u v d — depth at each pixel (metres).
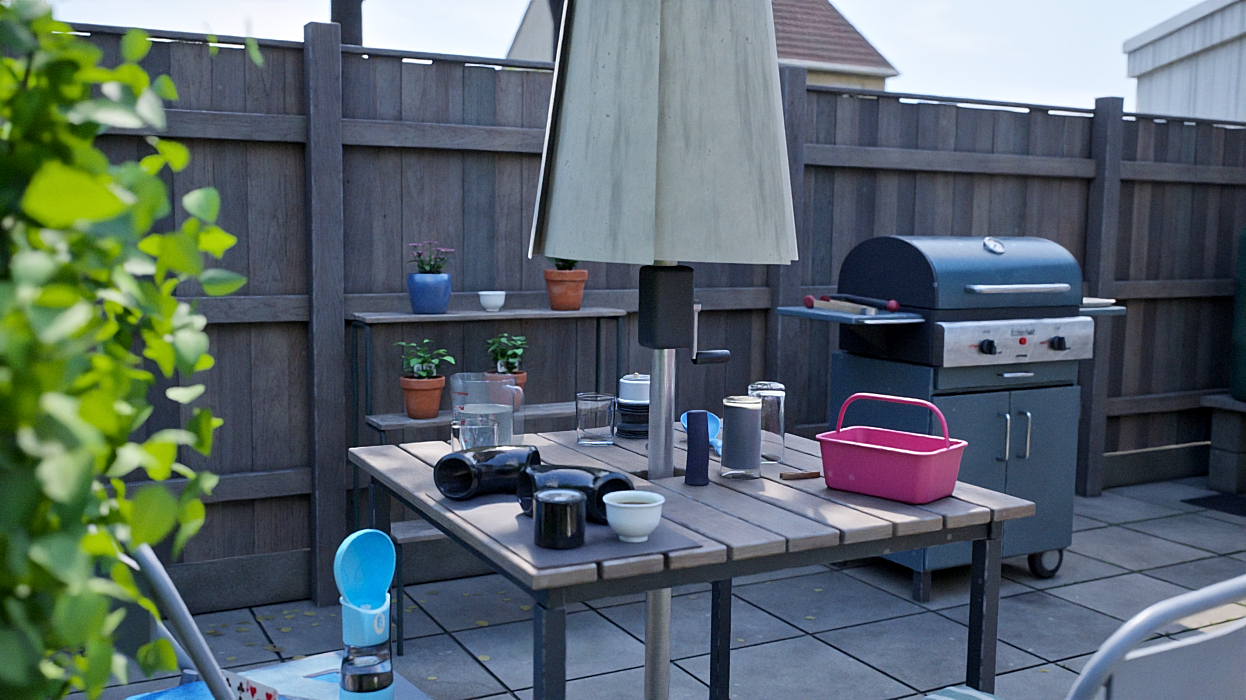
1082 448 5.048
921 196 4.539
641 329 1.954
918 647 3.220
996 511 1.774
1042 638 3.304
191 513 1.071
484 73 3.648
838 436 1.933
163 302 1.147
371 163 3.509
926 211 4.559
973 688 1.856
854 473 1.844
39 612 0.792
